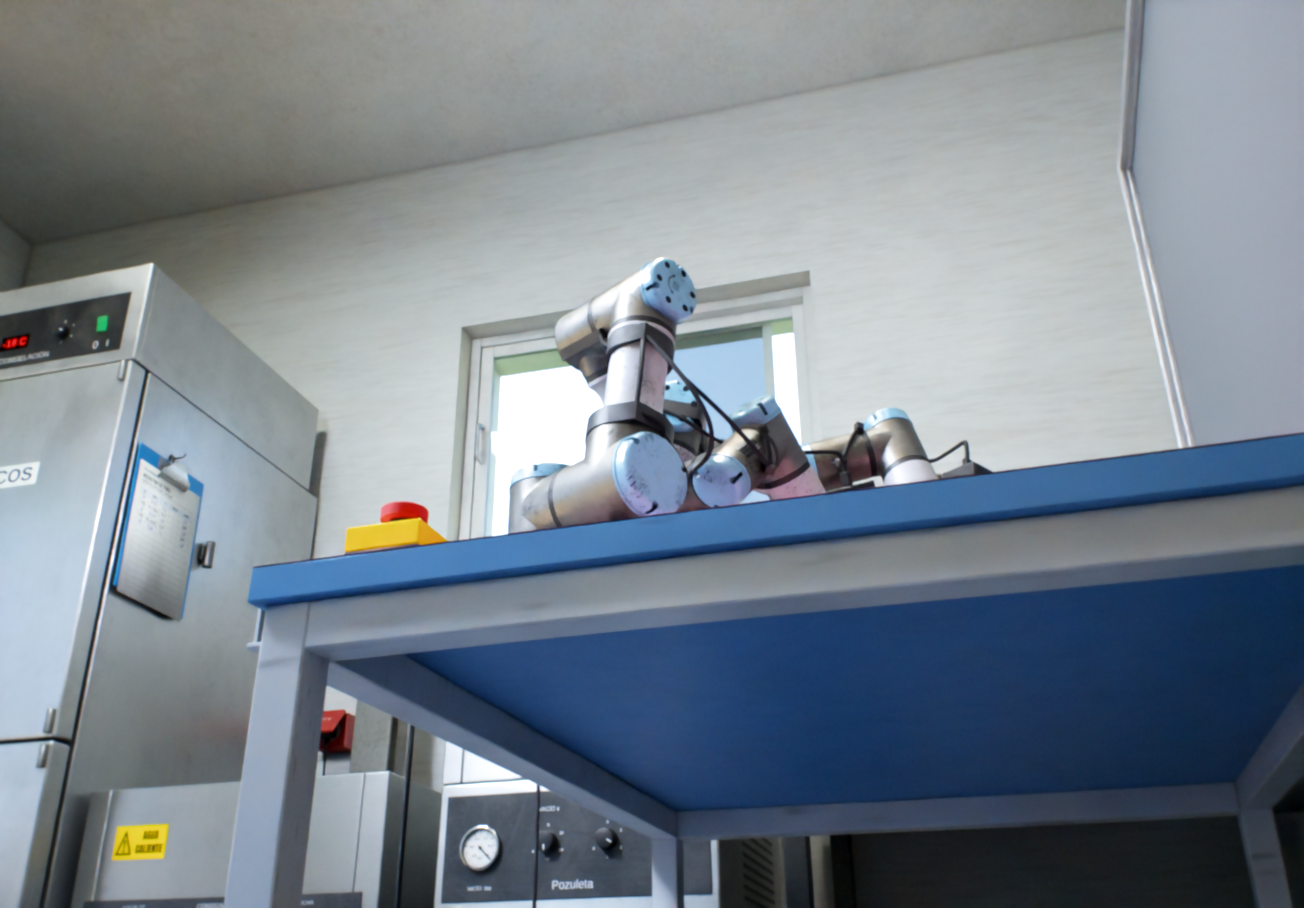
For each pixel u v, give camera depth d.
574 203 3.466
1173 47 1.530
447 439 3.242
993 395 2.852
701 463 1.274
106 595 2.409
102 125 3.516
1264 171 1.183
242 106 3.447
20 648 2.332
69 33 3.191
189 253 3.818
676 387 1.555
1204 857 2.328
